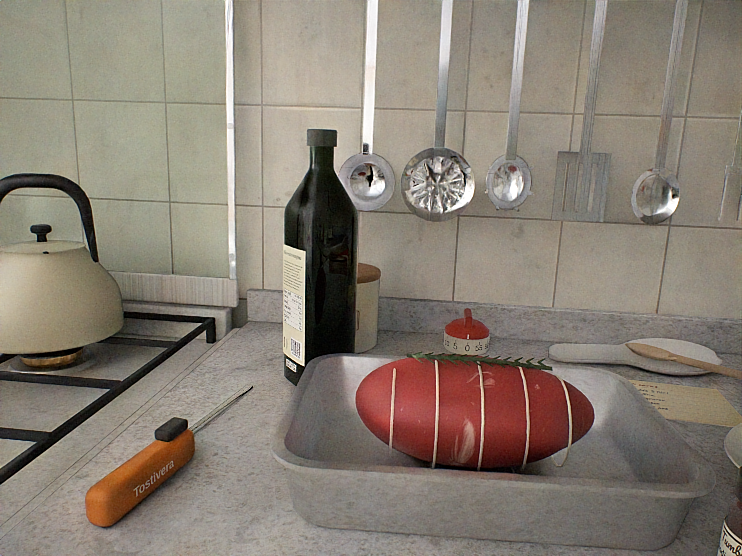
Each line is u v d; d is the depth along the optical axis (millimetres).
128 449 516
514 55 731
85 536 401
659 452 461
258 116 856
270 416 589
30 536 399
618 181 817
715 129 788
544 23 785
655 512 389
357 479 397
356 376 598
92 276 732
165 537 403
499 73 805
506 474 387
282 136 859
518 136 820
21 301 672
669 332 832
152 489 448
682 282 837
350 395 600
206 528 414
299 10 818
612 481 384
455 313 863
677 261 831
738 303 834
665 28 769
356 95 834
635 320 834
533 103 808
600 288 852
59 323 687
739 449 502
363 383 503
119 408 650
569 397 475
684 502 389
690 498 390
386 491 399
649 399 662
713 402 660
